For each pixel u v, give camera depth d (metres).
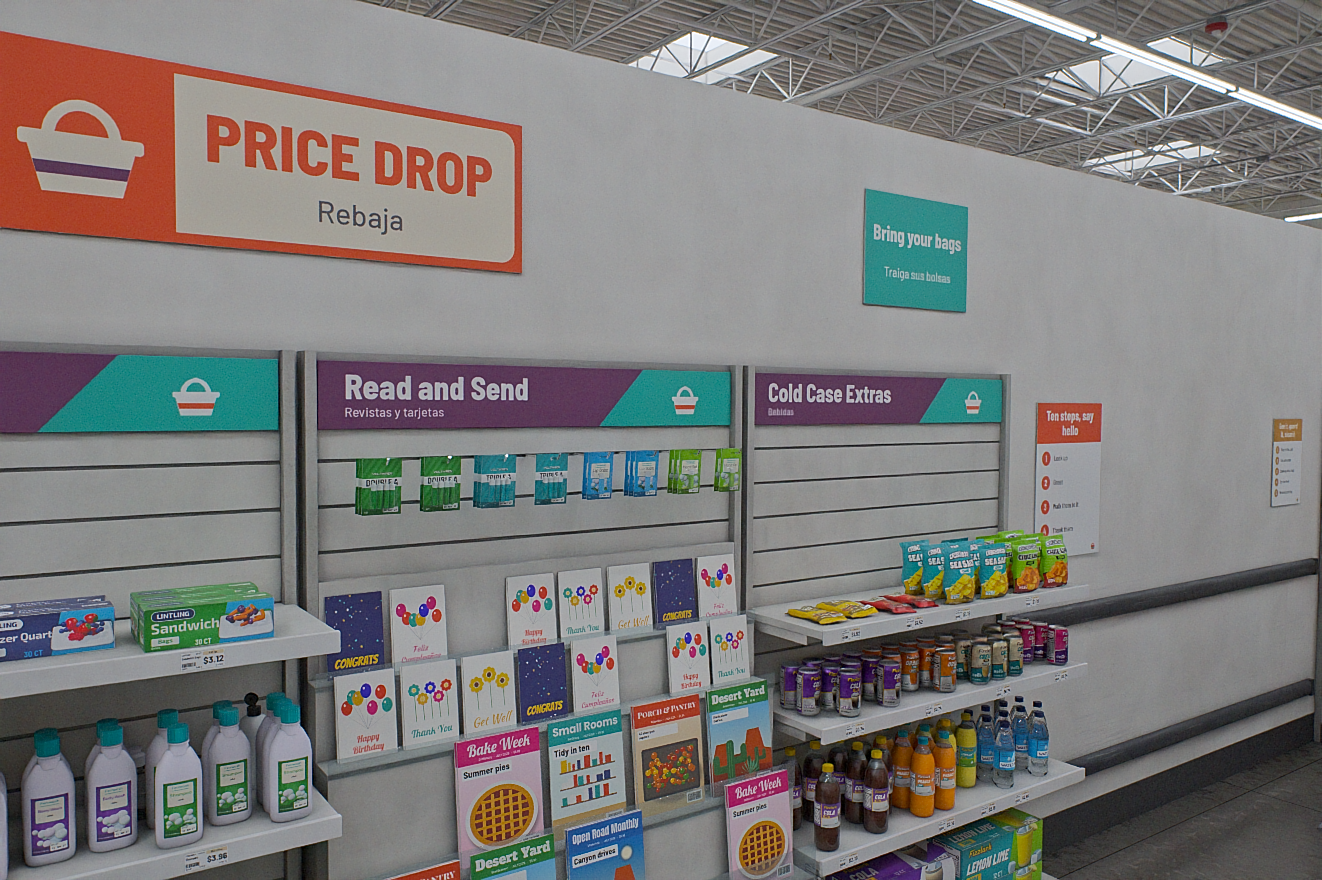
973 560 3.071
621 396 2.575
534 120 2.457
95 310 1.932
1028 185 3.600
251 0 2.073
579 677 2.421
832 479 3.042
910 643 3.029
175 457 1.986
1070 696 3.871
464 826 2.154
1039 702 3.322
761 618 2.775
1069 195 3.746
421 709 2.190
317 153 2.154
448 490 2.166
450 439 2.319
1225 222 4.424
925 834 2.822
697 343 2.770
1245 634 4.674
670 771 2.469
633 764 2.420
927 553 2.992
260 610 1.796
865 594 3.080
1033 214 3.624
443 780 2.160
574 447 2.511
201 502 2.016
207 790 1.854
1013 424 3.602
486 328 2.404
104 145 1.924
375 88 2.228
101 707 1.927
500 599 2.382
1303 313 4.895
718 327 2.811
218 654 1.726
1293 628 4.960
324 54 2.162
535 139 2.461
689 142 2.729
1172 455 4.239
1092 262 3.848
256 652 1.762
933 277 3.313
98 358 1.895
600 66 2.559
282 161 2.113
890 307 3.210
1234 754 4.650
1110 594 4.006
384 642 2.222
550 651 2.385
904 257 3.229
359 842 2.059
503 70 2.405
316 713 2.081
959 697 2.886
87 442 1.897
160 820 1.720
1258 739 4.783
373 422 2.204
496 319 2.418
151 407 1.950
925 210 3.279
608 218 2.590
